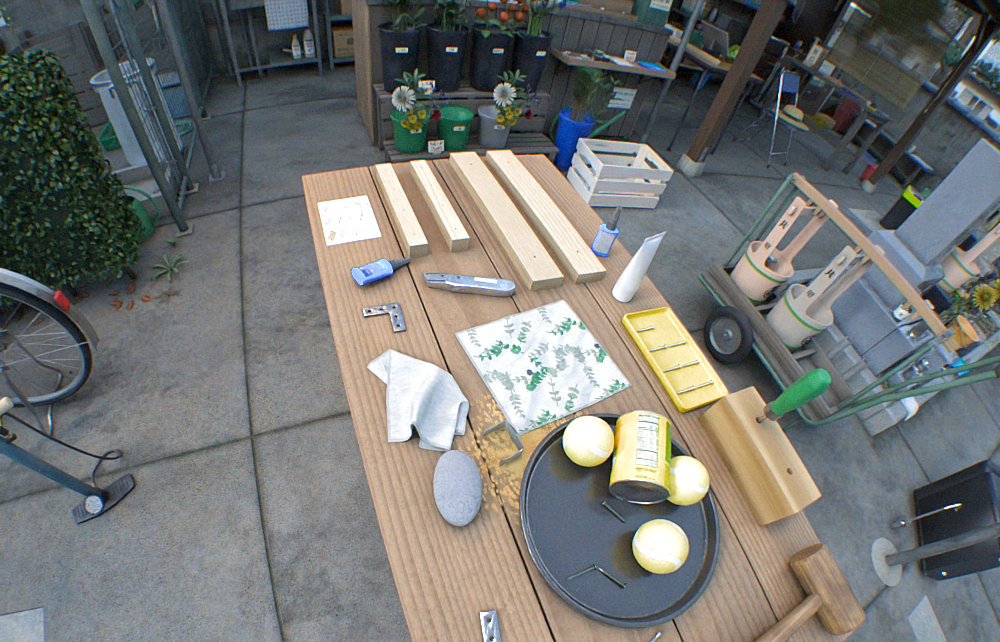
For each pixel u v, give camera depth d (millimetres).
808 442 1532
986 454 1669
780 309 1427
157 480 1188
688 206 2361
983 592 1225
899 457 1558
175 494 1175
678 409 594
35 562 994
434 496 479
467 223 767
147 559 1066
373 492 489
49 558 1010
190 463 1230
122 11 1102
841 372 1692
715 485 540
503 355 611
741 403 530
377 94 1893
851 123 4489
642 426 490
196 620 1008
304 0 2306
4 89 713
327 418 1369
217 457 1252
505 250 736
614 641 428
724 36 2005
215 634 998
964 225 1131
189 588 1047
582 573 459
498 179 865
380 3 1584
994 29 1547
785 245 2332
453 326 631
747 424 513
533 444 543
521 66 1928
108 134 2309
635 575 467
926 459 1577
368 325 616
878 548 1301
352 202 770
